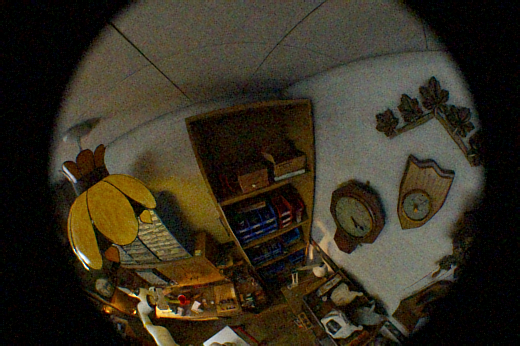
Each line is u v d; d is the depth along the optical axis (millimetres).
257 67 340
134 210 212
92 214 84
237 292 828
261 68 356
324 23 110
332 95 426
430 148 136
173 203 758
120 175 231
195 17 67
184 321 565
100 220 100
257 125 776
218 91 525
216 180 731
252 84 541
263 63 316
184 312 508
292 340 498
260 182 617
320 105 514
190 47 139
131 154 522
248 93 715
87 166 99
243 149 797
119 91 120
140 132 515
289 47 223
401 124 211
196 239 817
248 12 87
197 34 110
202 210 869
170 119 585
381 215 305
